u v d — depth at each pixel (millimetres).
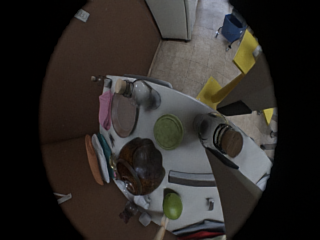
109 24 245
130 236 108
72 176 146
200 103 112
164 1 245
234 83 245
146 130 170
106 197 223
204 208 104
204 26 550
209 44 607
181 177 119
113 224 124
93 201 154
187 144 128
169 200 114
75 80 242
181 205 106
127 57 618
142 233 141
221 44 498
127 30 420
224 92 397
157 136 129
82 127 415
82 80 302
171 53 920
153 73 1098
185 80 878
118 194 282
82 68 261
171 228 160
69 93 223
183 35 653
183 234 119
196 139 120
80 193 126
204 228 76
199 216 108
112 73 554
